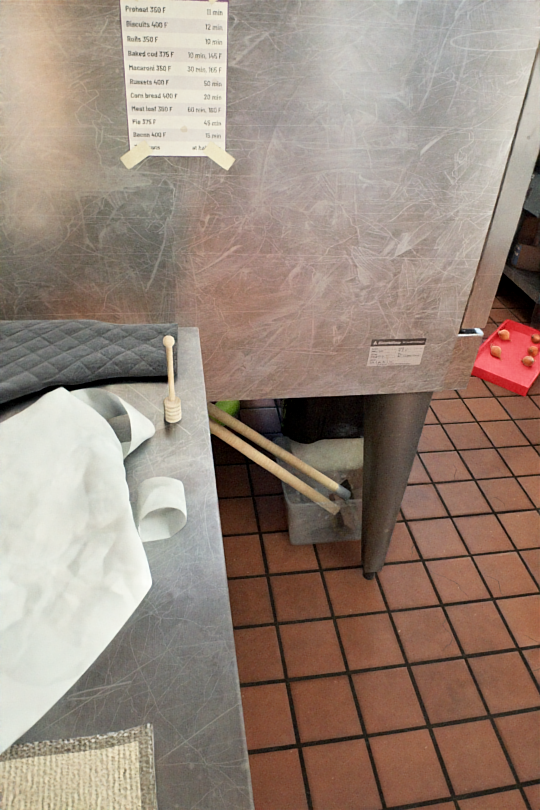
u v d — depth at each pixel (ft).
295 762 3.950
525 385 7.680
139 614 1.555
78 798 1.162
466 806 3.763
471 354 3.736
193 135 2.675
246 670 4.478
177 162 2.741
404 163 2.904
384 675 4.502
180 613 1.565
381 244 3.161
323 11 2.439
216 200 2.881
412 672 4.537
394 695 4.374
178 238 2.972
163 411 2.272
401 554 5.484
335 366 3.624
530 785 3.885
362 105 2.703
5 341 2.528
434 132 2.828
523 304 10.036
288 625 4.816
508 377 8.051
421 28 2.532
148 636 1.505
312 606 4.976
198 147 2.711
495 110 2.801
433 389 3.862
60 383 2.342
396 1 2.452
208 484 1.966
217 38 2.443
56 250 2.912
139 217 2.875
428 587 5.195
